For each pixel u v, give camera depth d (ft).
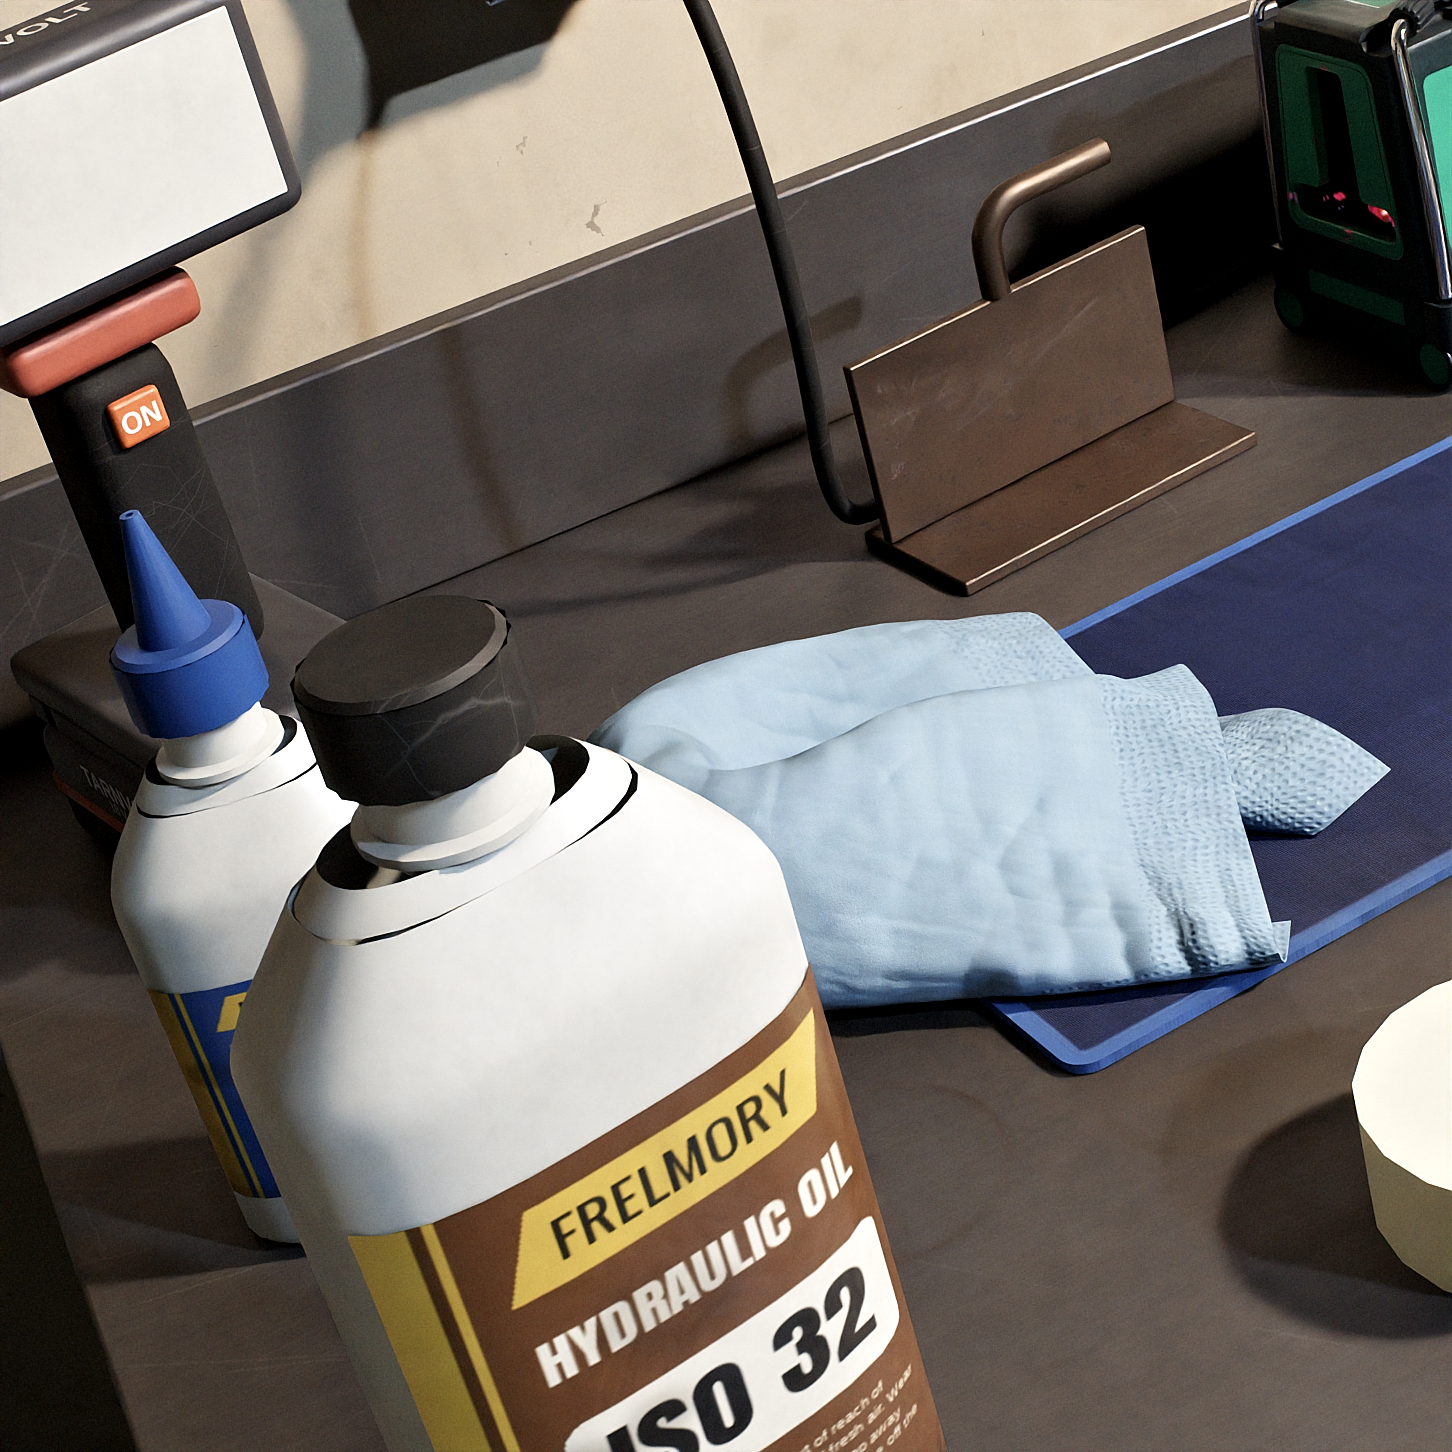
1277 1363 1.936
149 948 2.139
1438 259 3.009
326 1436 2.101
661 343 3.265
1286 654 2.686
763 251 3.269
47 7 2.965
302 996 1.515
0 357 2.501
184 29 2.446
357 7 3.091
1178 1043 2.252
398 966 1.496
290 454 3.143
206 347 3.175
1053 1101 2.228
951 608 2.941
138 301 2.547
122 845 2.153
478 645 1.481
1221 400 3.200
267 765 2.110
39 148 2.396
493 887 1.512
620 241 3.317
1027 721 2.479
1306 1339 1.949
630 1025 1.545
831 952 2.343
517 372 3.210
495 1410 1.597
